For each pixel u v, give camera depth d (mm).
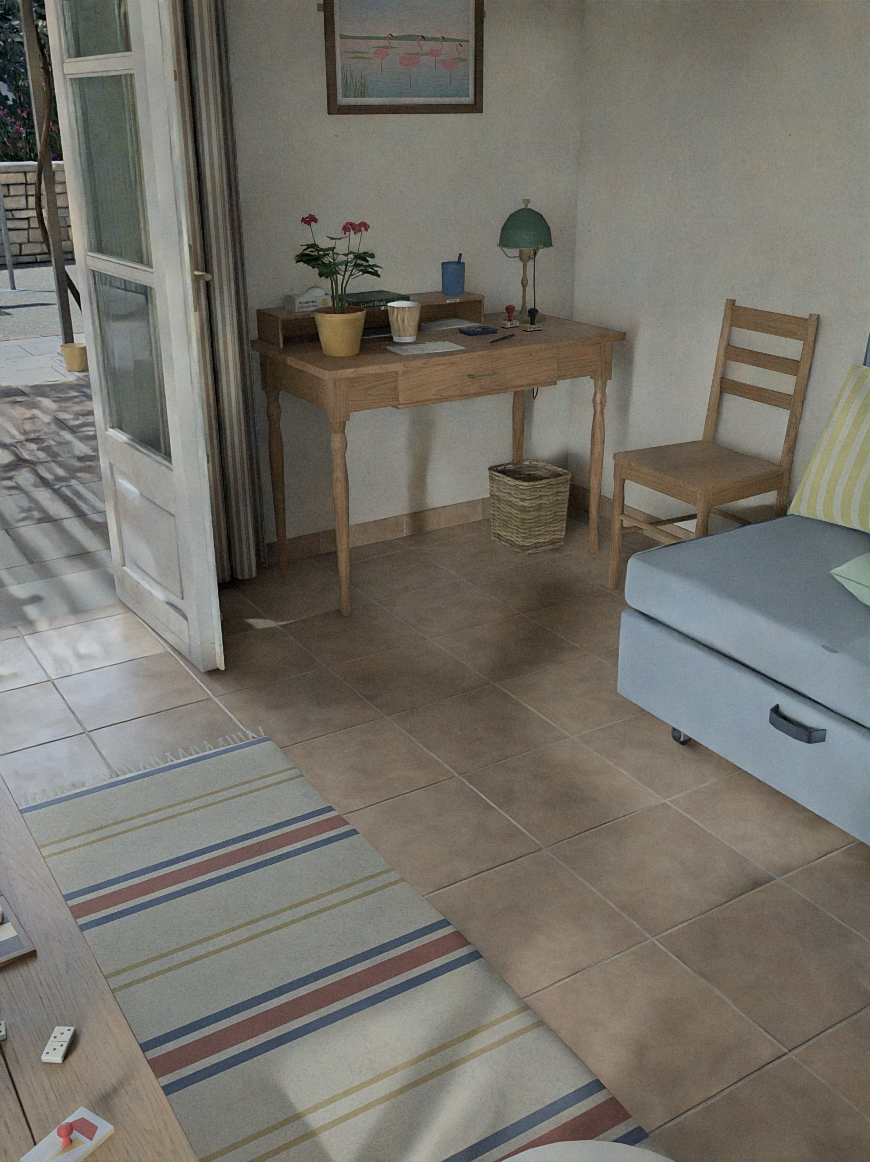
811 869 2322
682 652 2679
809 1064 1849
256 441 3606
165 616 3279
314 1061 1857
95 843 2414
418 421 4030
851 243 3153
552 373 3614
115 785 2621
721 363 3567
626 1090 1803
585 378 4255
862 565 2390
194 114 3221
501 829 2459
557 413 4350
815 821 2478
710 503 3235
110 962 2076
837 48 3062
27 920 1517
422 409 4023
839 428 2859
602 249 4027
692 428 3832
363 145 3592
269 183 3471
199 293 3263
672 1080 1821
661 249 3780
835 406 2903
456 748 2771
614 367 4104
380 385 3300
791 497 3527
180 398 2846
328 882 2288
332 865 2339
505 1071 1836
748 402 3596
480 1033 1912
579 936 2140
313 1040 1899
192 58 3088
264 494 3801
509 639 3336
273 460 3699
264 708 2962
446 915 2198
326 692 3041
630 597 2789
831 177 3163
